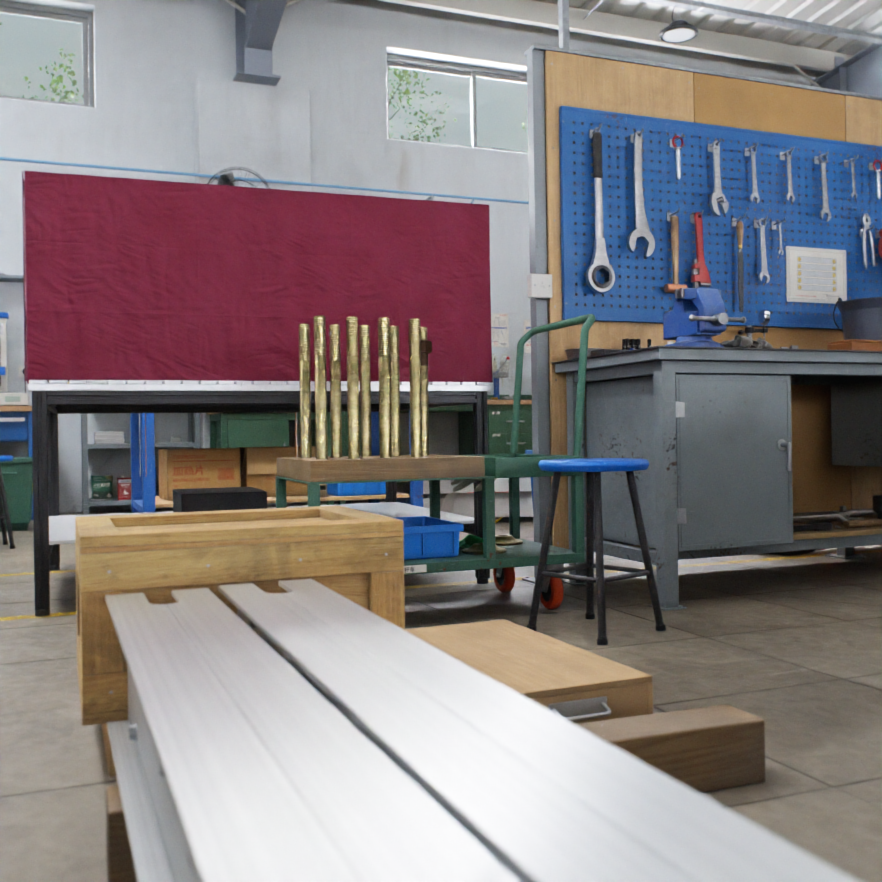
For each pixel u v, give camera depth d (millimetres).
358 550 1772
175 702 915
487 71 9038
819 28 8051
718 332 3080
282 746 780
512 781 694
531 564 2952
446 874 549
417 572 2820
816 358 3238
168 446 7371
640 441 3257
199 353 3248
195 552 1663
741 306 3900
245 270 3302
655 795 663
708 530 3113
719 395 3133
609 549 3360
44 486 3095
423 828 614
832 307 4128
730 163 3934
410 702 903
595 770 714
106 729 1677
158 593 1659
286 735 809
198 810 649
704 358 3069
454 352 3561
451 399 3580
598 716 1722
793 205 4053
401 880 542
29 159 7185
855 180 4180
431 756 751
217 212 3269
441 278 3546
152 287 3195
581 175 3675
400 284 3495
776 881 534
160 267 3205
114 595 1548
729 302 3928
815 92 4128
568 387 3603
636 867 554
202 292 3253
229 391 3299
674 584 3057
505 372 8629
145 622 1316
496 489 6014
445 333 3551
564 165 3647
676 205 3835
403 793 674
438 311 3544
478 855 573
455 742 784
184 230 3234
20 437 6824
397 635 1205
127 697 1620
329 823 624
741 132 3955
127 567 1622
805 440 4095
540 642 2111
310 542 1738
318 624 1284
